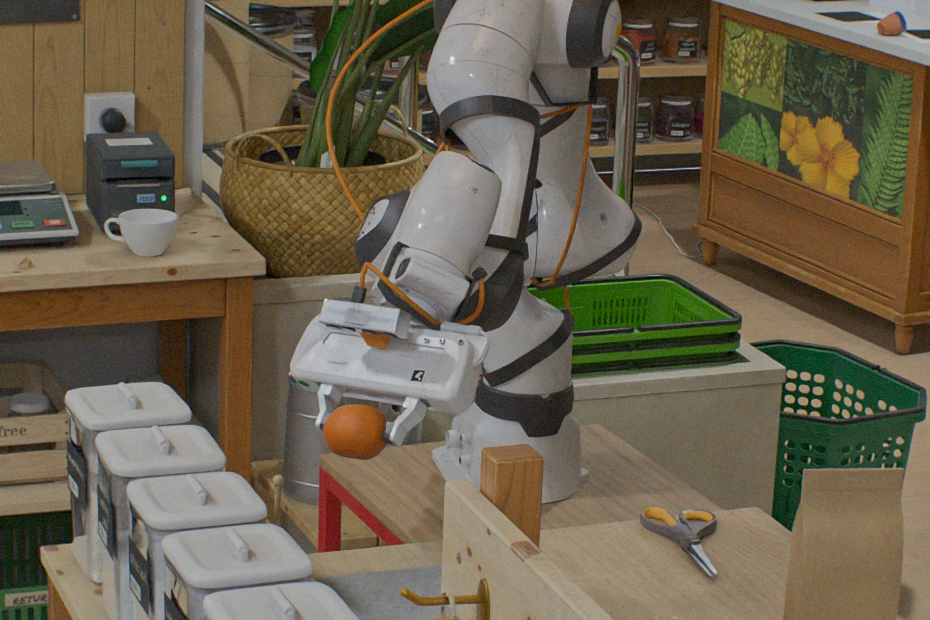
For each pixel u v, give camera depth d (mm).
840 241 6681
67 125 4257
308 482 4004
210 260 3917
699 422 4526
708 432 4539
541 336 3051
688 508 3102
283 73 6568
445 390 2397
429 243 2475
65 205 3998
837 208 6657
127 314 3911
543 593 1556
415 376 2421
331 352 2481
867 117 6516
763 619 2576
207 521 2232
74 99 4248
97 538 2509
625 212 3039
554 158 2965
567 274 3047
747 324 6712
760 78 6937
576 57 2807
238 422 4023
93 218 4144
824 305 6922
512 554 1602
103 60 4248
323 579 2633
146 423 2486
